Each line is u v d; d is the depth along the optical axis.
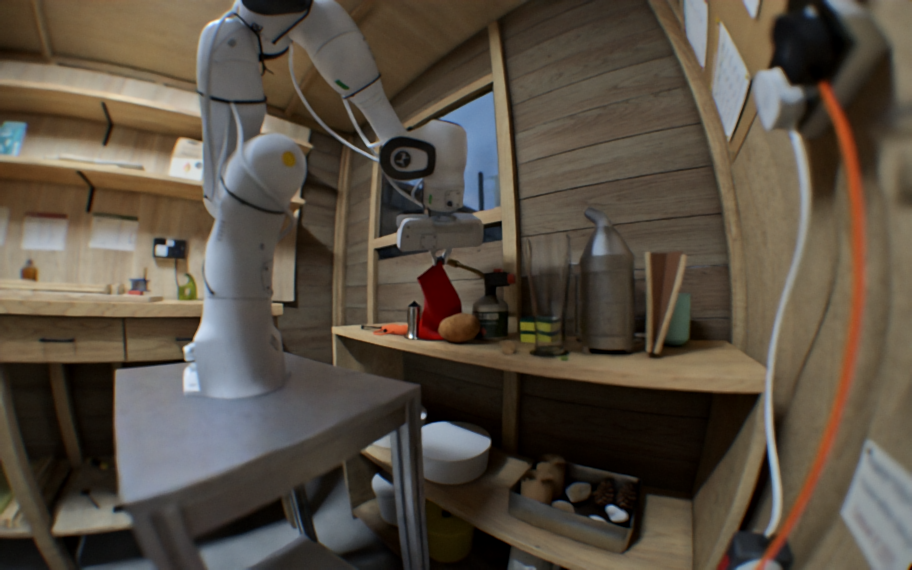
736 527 0.173
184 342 0.552
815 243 0.157
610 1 0.552
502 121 0.801
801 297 0.191
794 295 0.208
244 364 0.309
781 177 0.210
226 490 0.145
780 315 0.174
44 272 0.383
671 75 0.480
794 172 0.177
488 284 0.662
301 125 1.299
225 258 0.305
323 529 0.730
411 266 1.101
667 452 0.479
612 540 0.321
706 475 0.332
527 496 0.457
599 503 0.454
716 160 0.420
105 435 0.524
